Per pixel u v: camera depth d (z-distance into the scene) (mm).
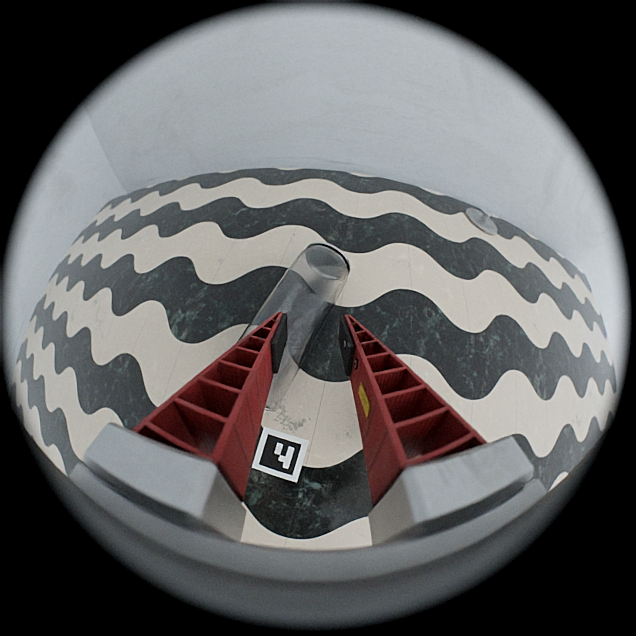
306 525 124
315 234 284
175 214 340
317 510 132
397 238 281
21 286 195
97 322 225
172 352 204
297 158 446
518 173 259
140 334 215
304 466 154
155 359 200
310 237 281
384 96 252
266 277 249
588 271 295
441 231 294
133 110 255
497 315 219
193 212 334
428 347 203
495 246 287
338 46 163
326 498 138
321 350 206
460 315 220
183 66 178
